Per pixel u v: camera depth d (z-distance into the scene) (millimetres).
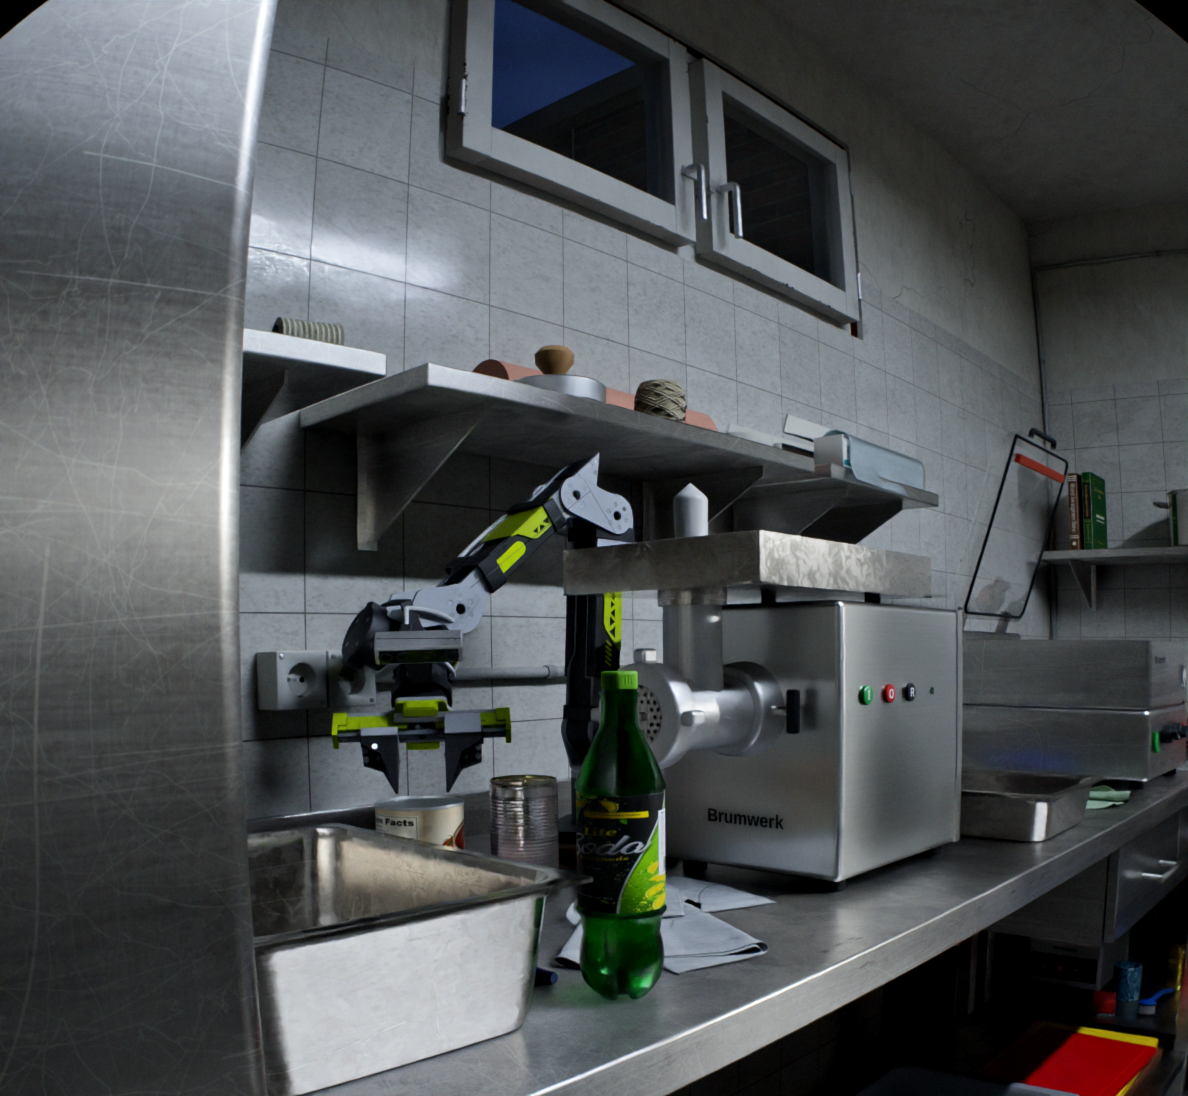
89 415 263
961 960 2601
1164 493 2840
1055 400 3058
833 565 976
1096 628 3034
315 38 1168
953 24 1901
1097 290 2907
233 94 282
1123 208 2794
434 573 1379
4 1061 249
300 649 1235
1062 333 3012
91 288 258
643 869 705
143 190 265
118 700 275
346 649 1108
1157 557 2697
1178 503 2606
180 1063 290
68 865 265
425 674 1074
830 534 1970
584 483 1227
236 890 305
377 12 1233
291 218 1180
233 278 292
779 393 1962
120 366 268
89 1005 269
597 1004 714
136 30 252
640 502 1675
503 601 1471
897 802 1101
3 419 244
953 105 2311
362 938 561
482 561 1151
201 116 275
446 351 1373
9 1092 250
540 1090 566
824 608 1009
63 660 262
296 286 1196
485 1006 634
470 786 1440
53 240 247
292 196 1178
